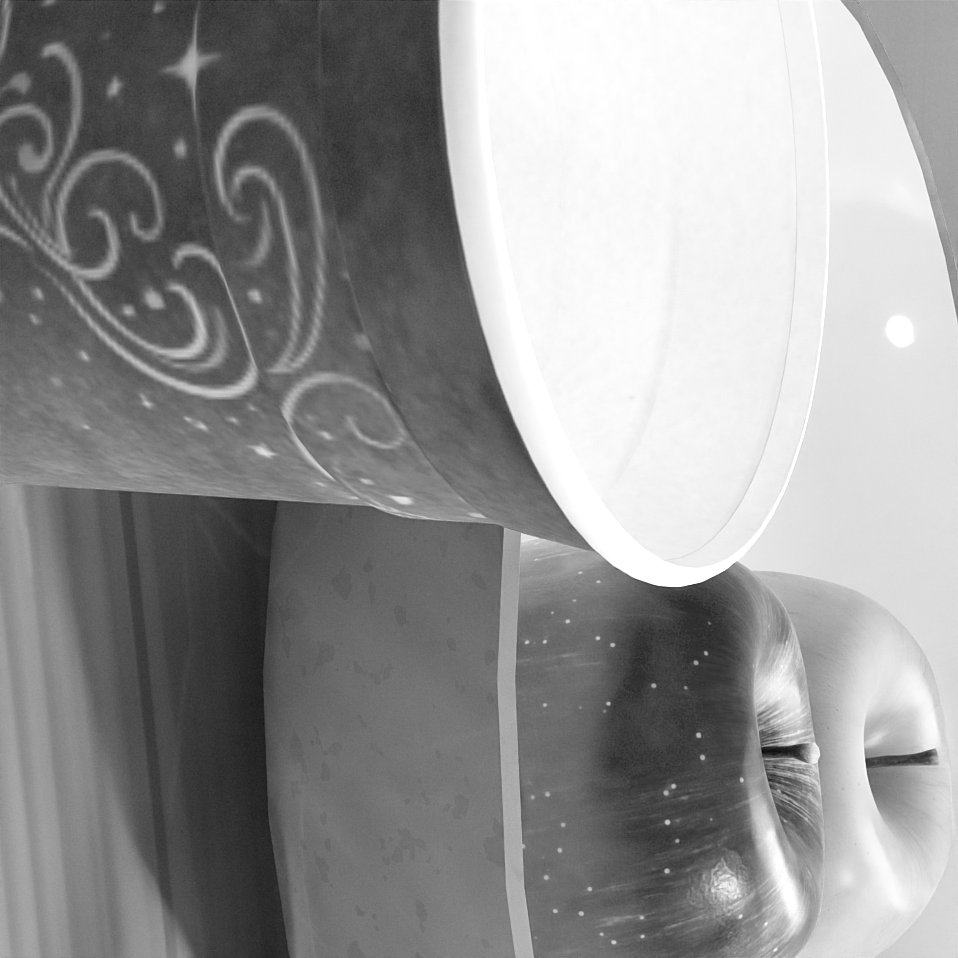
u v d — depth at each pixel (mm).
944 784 376
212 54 159
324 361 162
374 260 153
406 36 147
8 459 195
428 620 240
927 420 434
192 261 165
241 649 310
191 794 298
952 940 423
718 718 281
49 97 170
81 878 275
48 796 269
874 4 484
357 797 249
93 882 277
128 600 286
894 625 368
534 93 217
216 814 303
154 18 165
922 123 483
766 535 439
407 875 243
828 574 443
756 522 191
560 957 284
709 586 294
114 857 281
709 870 279
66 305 174
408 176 148
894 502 439
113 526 283
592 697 281
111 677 282
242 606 311
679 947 283
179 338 169
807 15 208
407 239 150
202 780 300
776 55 210
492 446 158
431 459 165
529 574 300
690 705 281
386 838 245
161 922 290
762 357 208
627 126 215
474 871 234
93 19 168
